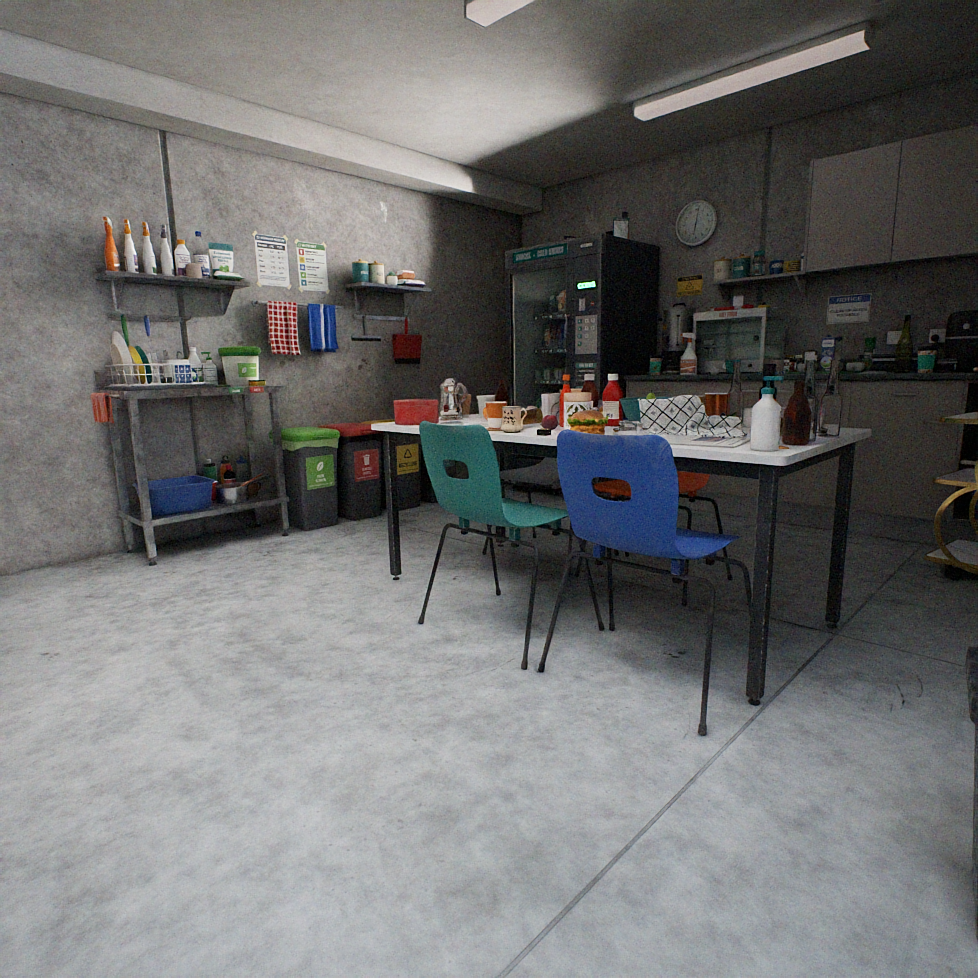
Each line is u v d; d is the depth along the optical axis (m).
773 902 1.154
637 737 1.673
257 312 3.946
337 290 4.332
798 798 1.427
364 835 1.342
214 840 1.337
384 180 4.437
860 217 3.539
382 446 4.354
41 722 1.808
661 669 2.043
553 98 3.562
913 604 2.538
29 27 2.725
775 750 1.605
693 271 4.553
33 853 1.311
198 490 3.439
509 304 4.762
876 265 3.739
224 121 3.439
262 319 3.974
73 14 2.634
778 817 1.369
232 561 3.315
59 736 1.736
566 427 2.347
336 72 3.196
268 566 3.216
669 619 2.441
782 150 4.032
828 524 3.686
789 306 4.142
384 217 4.536
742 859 1.255
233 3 2.580
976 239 3.205
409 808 1.421
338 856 1.285
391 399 4.770
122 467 3.431
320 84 3.326
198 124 3.369
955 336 3.241
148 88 3.159
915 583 2.774
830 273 3.948
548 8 2.665
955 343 3.245
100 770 1.582
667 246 4.661
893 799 1.417
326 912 1.153
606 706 1.829
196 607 2.673
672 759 1.577
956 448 3.173
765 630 1.769
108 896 1.199
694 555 1.778
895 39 2.986
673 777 1.508
